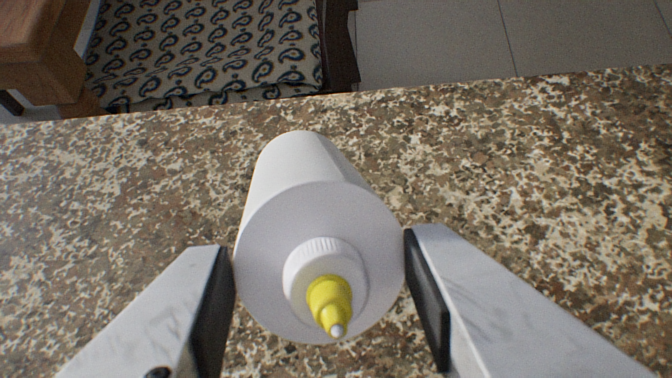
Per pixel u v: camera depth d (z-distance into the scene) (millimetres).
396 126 390
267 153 184
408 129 388
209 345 86
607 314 302
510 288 86
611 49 1380
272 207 110
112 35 907
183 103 808
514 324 77
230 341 319
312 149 158
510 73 1375
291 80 772
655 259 316
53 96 635
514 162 363
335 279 97
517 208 344
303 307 100
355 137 389
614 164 353
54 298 347
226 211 368
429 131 385
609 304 305
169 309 87
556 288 313
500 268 93
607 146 361
